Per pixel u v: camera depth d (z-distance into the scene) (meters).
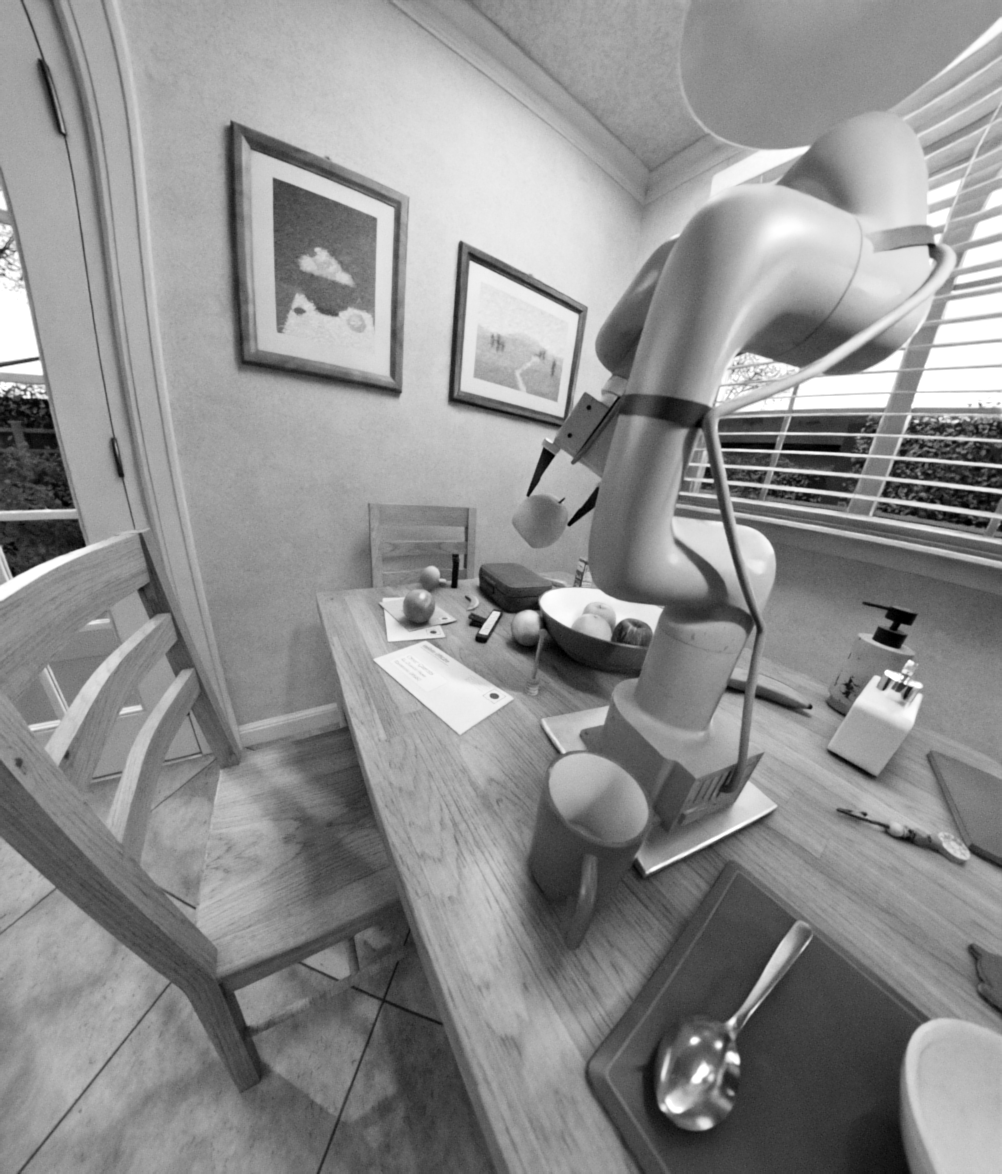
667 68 0.790
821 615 0.984
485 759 0.369
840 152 0.153
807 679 0.613
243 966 0.367
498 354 1.181
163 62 0.541
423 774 0.342
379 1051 0.552
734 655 0.281
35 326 0.602
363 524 1.160
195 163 0.627
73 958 0.587
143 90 0.543
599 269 1.270
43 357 0.628
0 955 0.564
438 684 0.488
